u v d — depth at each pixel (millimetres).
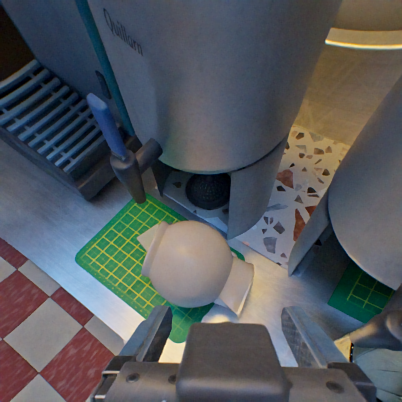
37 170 600
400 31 463
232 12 209
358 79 487
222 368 56
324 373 80
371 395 86
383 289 433
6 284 1546
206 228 356
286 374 79
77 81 536
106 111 239
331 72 498
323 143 557
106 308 464
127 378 80
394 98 219
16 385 1329
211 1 205
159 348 130
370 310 422
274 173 403
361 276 444
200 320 437
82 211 550
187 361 59
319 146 555
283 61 246
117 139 262
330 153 546
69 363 1343
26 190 581
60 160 498
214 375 54
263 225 498
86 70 490
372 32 472
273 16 219
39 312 1464
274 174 407
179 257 329
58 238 529
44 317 1450
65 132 523
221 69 230
